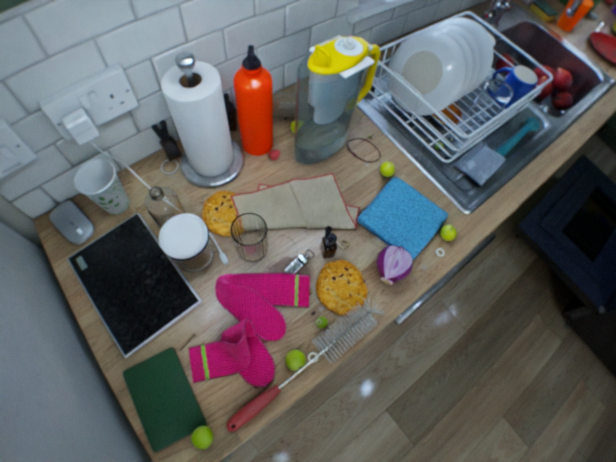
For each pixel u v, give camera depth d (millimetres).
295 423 1366
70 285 637
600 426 1430
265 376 598
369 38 956
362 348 1516
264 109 673
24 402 374
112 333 601
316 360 620
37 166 598
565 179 1698
